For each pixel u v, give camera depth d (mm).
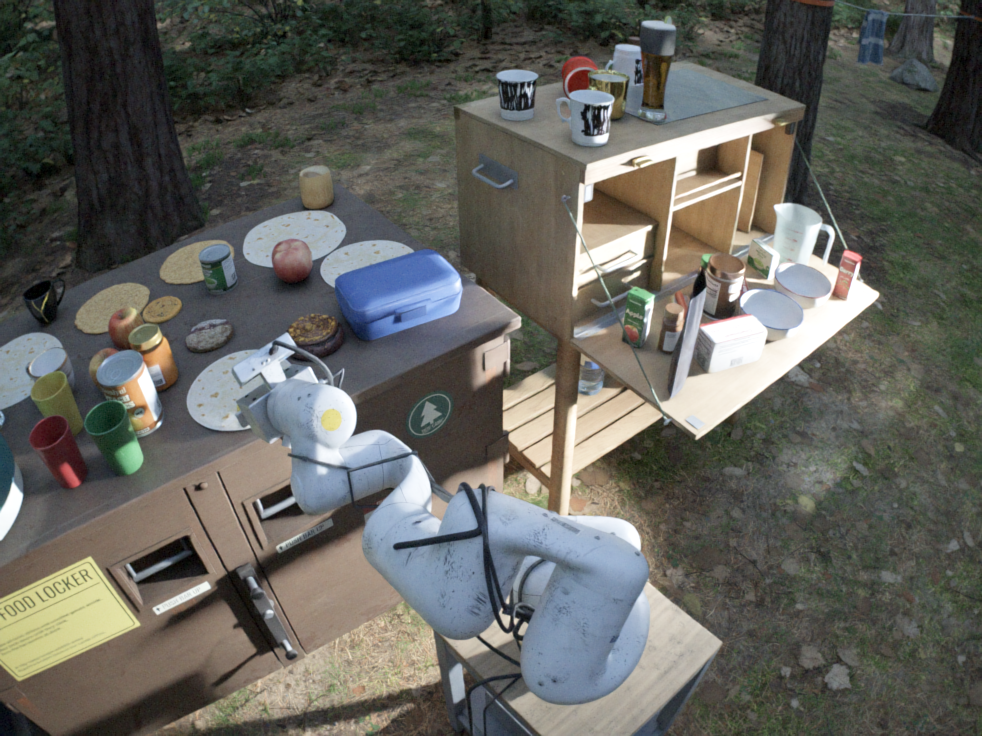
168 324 1245
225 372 1126
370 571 1413
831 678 1471
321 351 1145
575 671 579
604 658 592
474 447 1402
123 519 941
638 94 1480
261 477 1084
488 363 1284
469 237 1590
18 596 864
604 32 5761
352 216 1550
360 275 1215
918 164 4166
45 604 908
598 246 1375
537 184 1296
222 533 1091
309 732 1430
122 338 1150
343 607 1425
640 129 1301
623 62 1501
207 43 6699
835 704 1413
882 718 1353
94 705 1091
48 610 917
